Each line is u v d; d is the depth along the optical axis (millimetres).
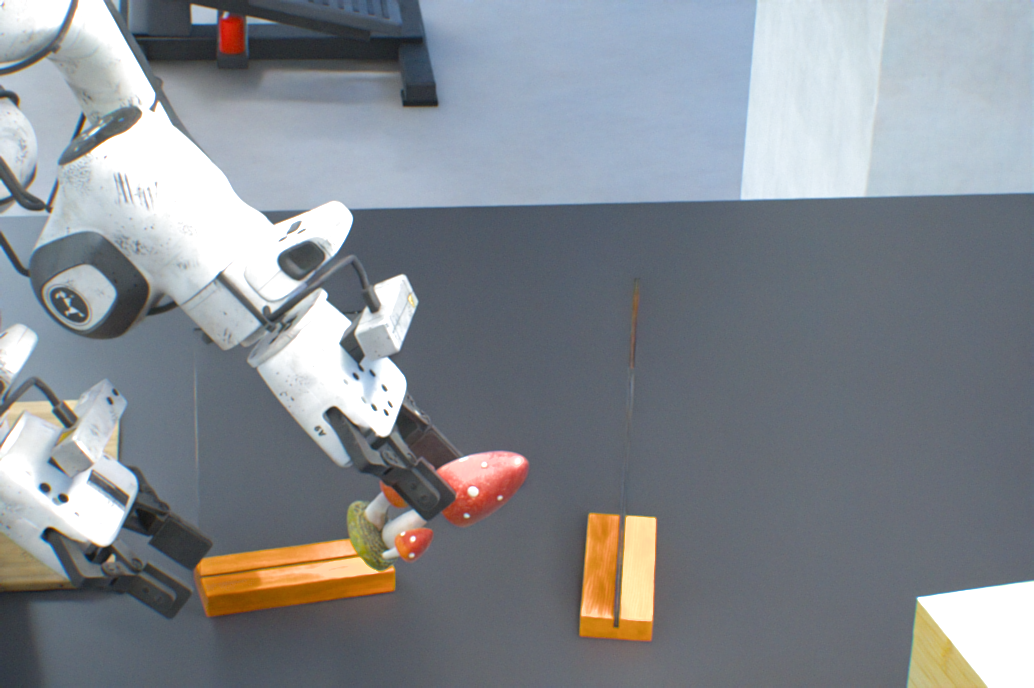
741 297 2494
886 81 3252
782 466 2201
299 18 4862
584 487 2158
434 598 1998
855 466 2205
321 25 4874
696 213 2668
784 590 2025
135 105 1839
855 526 2116
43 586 1989
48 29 1716
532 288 2497
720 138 4762
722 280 2526
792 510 2136
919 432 2263
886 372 2363
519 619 1976
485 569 2038
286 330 1785
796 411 2290
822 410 2293
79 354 2344
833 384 2338
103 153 1733
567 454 2207
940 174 3321
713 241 2608
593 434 2240
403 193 4493
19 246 2545
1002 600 1765
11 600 1978
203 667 1905
